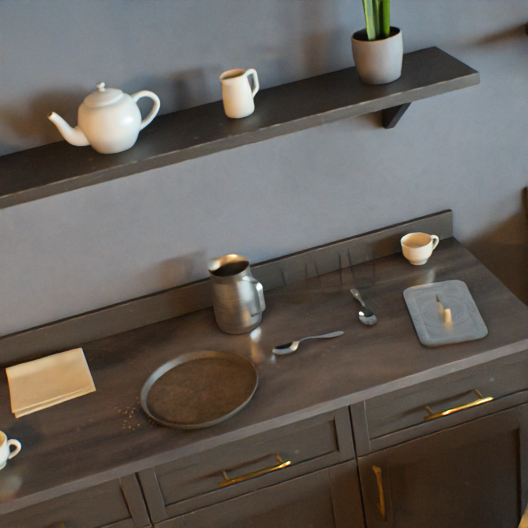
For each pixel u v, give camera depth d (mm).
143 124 2104
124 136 2034
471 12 2325
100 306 2420
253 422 2056
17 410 2223
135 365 2314
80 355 2376
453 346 2176
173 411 2129
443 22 2317
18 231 2263
